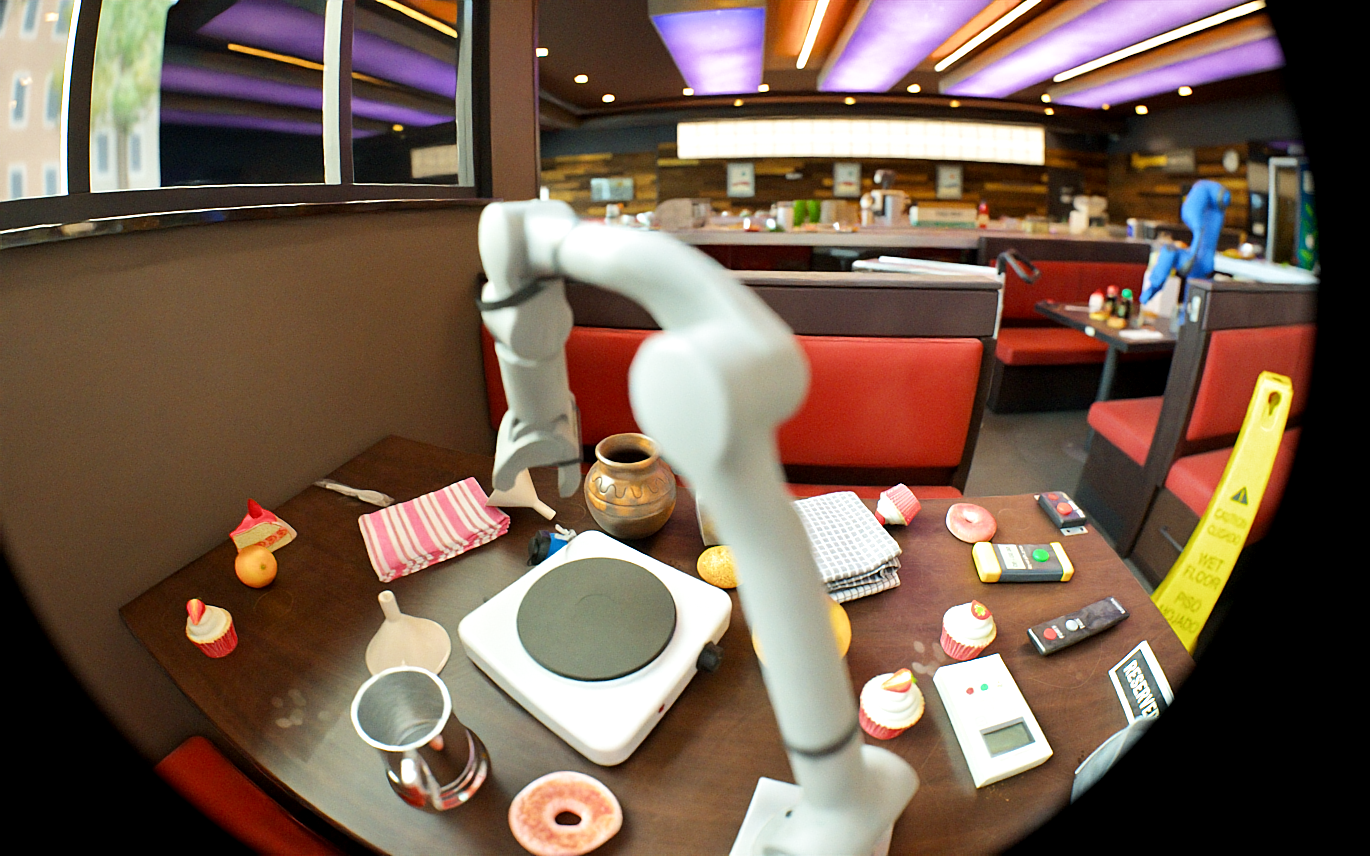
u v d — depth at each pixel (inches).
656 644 15.78
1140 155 193.51
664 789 10.87
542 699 13.45
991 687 11.51
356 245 35.56
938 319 40.84
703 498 8.16
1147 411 45.97
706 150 309.62
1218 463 28.37
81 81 13.91
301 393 29.75
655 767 11.84
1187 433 32.51
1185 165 153.33
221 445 22.74
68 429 12.97
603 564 20.75
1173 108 156.38
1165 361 72.06
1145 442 39.97
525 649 15.63
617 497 24.37
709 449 7.60
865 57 150.91
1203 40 68.71
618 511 24.10
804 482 48.17
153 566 16.12
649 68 212.65
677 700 14.97
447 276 48.35
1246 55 56.17
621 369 49.23
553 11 140.24
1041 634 13.13
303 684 13.41
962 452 41.13
